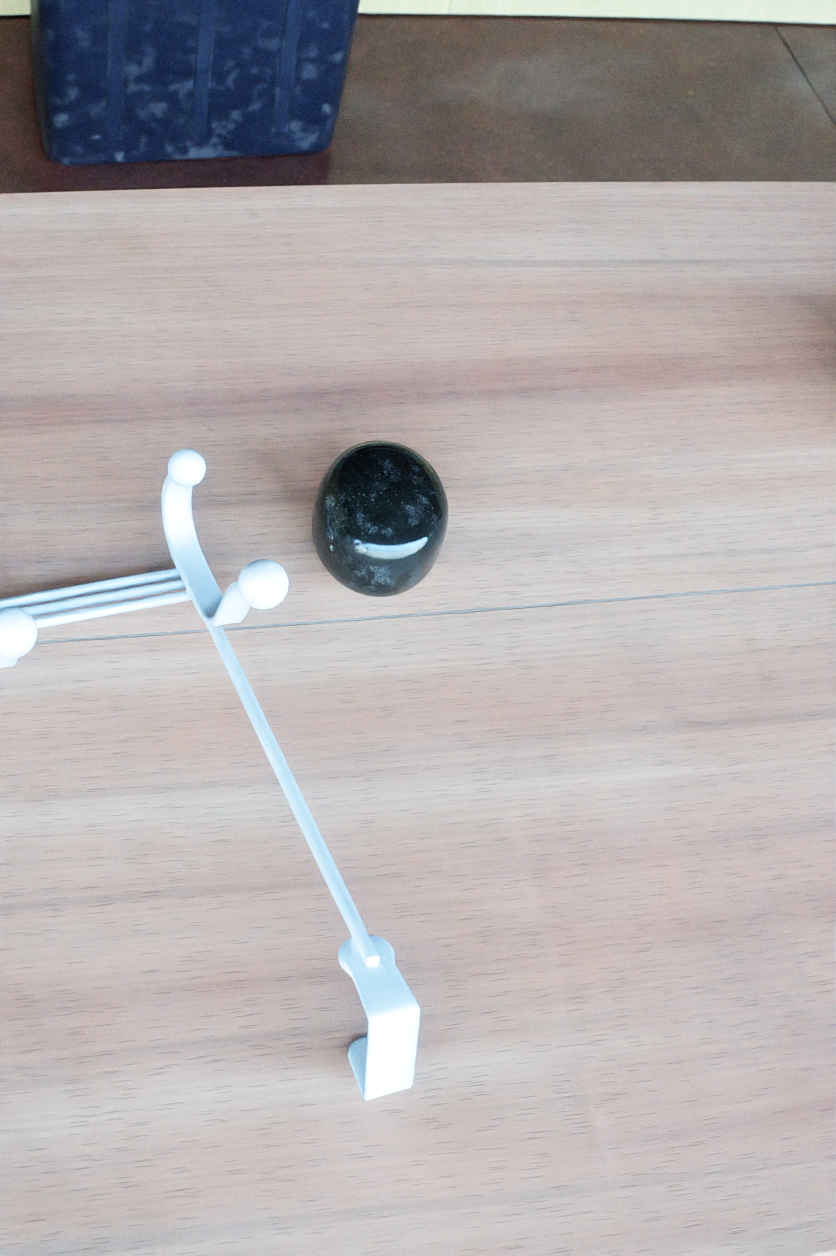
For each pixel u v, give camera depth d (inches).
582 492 33.31
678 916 27.44
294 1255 23.03
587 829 28.30
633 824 28.48
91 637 29.42
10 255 35.50
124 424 32.79
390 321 35.75
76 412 32.82
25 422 32.47
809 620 31.98
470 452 33.59
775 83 121.96
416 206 38.39
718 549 32.83
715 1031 26.18
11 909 25.87
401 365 34.93
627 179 111.51
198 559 30.23
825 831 28.91
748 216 39.95
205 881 26.68
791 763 29.75
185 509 30.54
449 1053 25.36
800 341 37.23
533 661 30.44
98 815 27.17
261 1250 23.02
